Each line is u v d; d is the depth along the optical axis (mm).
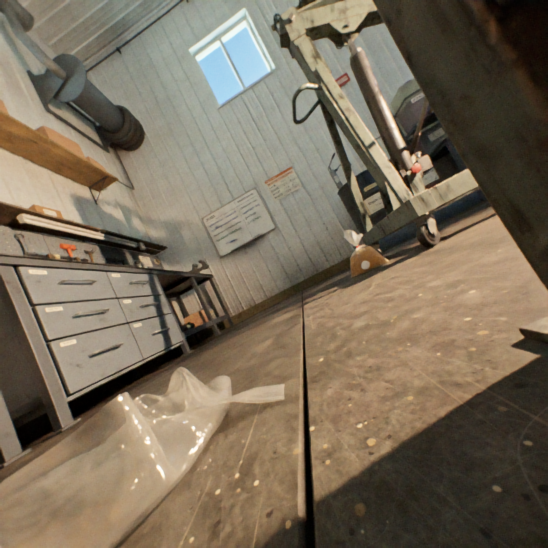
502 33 114
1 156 2230
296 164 3748
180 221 4033
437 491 100
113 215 3316
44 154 2460
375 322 351
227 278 3882
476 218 1138
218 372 574
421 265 625
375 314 392
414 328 262
